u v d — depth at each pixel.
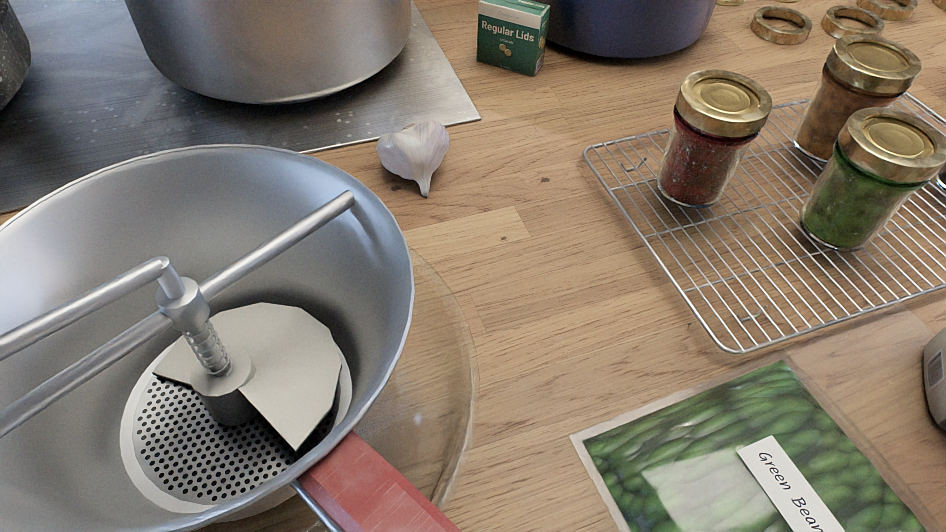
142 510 0.264
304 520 0.378
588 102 0.676
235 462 0.315
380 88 0.674
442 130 0.558
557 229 0.548
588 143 0.629
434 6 0.806
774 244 0.544
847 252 0.540
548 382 0.446
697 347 0.470
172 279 0.249
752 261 0.530
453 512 0.384
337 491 0.210
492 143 0.624
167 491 0.305
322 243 0.337
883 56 0.536
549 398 0.438
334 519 0.206
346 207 0.309
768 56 0.750
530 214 0.559
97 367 0.244
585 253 0.530
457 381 0.445
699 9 0.694
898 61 0.530
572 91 0.689
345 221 0.320
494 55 0.706
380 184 0.579
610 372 0.454
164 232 0.334
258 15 0.547
